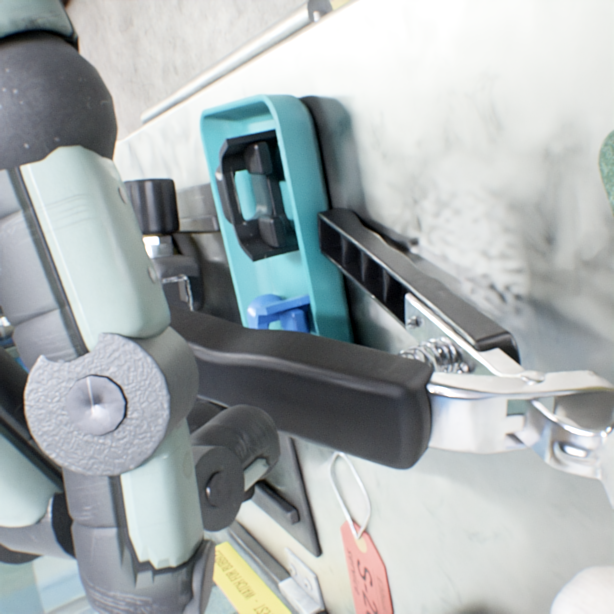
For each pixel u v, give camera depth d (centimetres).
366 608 42.8
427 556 33.9
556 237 20.6
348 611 46.2
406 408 17.7
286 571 56.2
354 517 40.6
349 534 41.7
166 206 45.0
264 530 58.7
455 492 29.9
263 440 13.1
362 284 27.9
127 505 8.0
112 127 8.4
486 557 29.2
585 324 20.6
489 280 23.8
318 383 18.7
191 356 9.3
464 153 23.1
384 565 38.7
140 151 58.0
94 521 8.1
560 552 24.8
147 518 8.1
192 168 47.7
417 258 27.2
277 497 49.9
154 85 342.5
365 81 26.8
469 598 31.5
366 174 28.7
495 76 20.9
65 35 8.4
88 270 7.8
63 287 7.7
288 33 44.3
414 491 33.1
